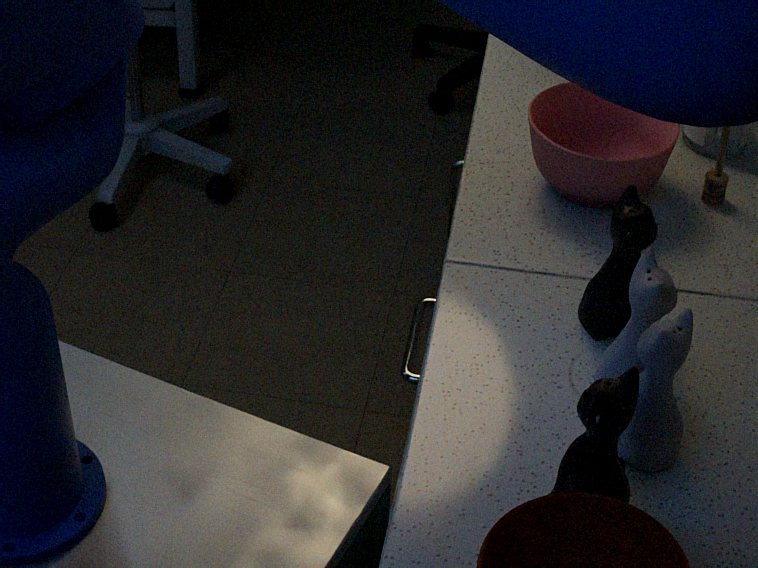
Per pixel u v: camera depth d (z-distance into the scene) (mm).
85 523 840
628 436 765
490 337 879
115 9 675
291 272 2238
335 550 833
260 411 1955
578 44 259
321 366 2038
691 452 784
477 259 952
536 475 772
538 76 1182
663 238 972
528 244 967
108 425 930
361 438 1905
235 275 2232
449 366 856
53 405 788
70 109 719
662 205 1008
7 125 690
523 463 781
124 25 690
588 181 964
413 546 729
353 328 2113
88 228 2352
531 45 272
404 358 975
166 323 2128
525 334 881
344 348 2073
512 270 944
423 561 719
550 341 875
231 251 2290
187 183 2470
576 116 1053
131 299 2181
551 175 987
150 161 2536
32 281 746
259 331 2109
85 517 850
